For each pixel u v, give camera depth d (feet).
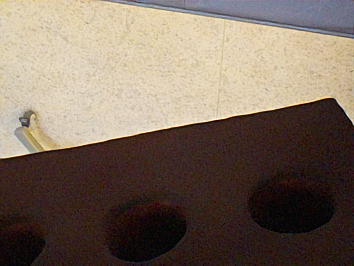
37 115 6.427
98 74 5.764
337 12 1.350
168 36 5.213
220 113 5.499
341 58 4.720
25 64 6.045
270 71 5.038
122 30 5.356
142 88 5.665
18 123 6.620
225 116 5.498
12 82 6.269
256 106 5.304
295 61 4.893
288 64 4.934
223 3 1.447
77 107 6.132
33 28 5.726
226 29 4.959
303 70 4.914
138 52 5.434
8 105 6.505
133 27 5.293
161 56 5.366
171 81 5.490
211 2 1.458
